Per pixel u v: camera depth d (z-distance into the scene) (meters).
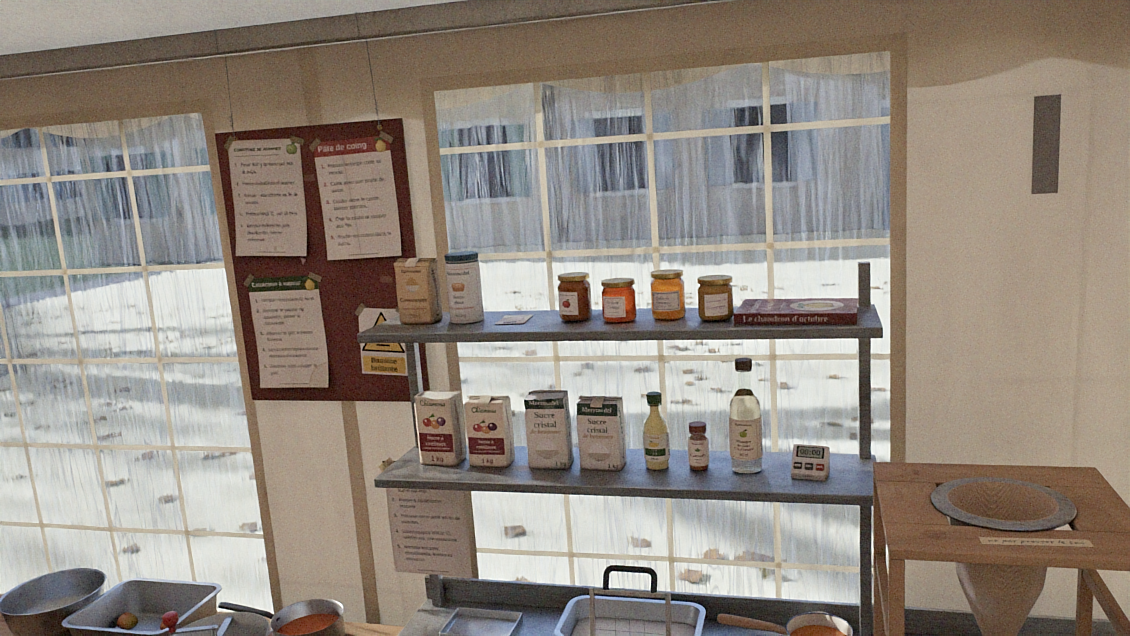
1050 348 1.939
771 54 1.966
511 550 2.378
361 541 2.499
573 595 2.204
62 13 2.174
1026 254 1.916
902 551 1.326
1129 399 1.918
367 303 2.321
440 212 2.237
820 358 2.079
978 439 2.021
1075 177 1.862
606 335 1.797
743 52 1.978
